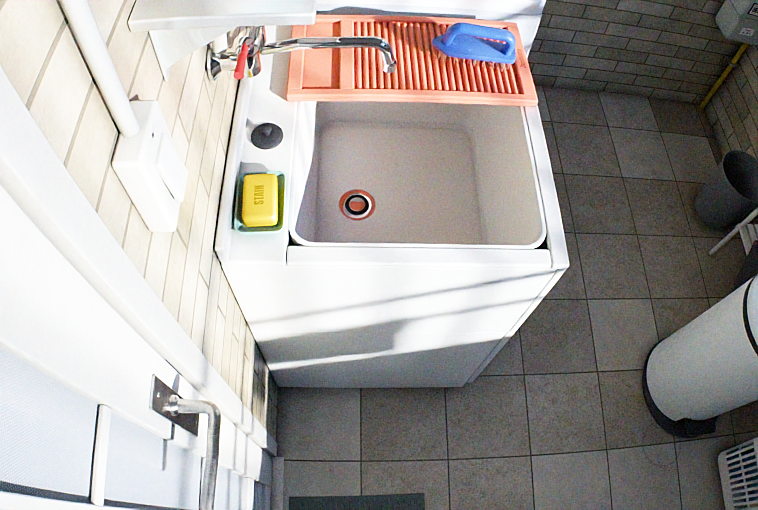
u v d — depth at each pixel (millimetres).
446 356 1341
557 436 1610
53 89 334
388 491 1526
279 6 456
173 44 534
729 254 1917
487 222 1237
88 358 419
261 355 1323
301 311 1058
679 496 1531
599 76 2146
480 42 1032
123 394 491
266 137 962
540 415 1637
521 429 1617
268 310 1052
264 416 1356
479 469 1562
